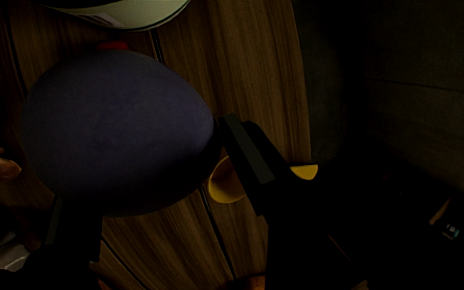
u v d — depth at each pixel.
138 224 0.192
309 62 1.100
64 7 0.059
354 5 1.003
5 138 0.137
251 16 0.165
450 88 0.565
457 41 0.473
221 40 0.165
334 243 0.680
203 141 0.057
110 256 0.195
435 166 0.698
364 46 1.049
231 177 0.191
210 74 0.170
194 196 0.197
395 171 0.959
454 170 0.579
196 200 0.199
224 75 0.173
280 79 0.185
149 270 0.214
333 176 1.288
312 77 1.129
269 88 0.185
